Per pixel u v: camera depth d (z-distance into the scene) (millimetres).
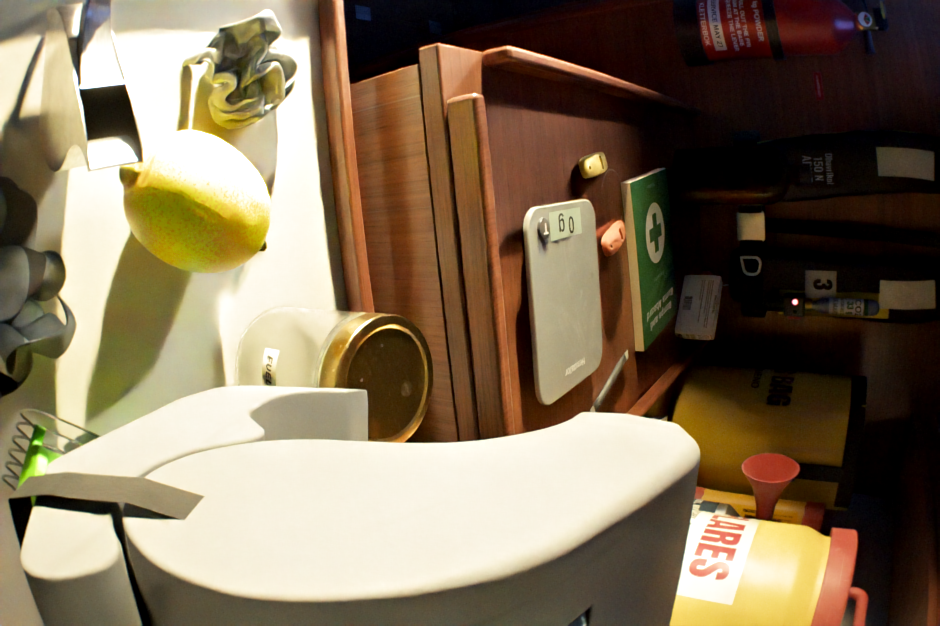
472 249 399
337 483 64
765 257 857
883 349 812
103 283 282
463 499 62
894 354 800
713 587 421
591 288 548
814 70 784
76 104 182
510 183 458
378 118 423
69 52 183
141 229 263
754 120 871
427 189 410
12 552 217
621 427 100
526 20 1070
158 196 255
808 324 892
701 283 855
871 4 681
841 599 353
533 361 473
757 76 847
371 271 463
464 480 68
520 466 73
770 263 853
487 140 382
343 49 392
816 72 781
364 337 310
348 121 403
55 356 223
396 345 332
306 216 405
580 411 583
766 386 781
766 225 882
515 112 460
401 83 403
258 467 67
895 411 812
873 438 845
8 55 207
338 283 433
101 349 282
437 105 389
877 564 676
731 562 431
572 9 1008
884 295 741
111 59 195
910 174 674
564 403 552
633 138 681
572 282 514
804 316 894
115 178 283
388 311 462
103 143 193
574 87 547
